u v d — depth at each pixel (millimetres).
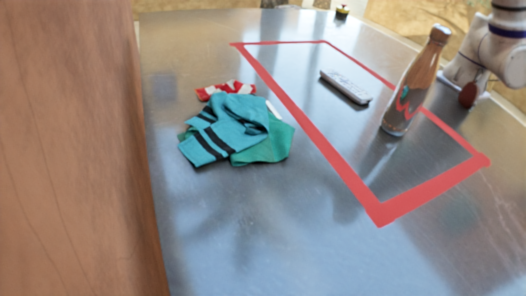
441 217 384
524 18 472
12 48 118
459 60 807
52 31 195
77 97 260
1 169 97
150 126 477
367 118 590
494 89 3630
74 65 262
